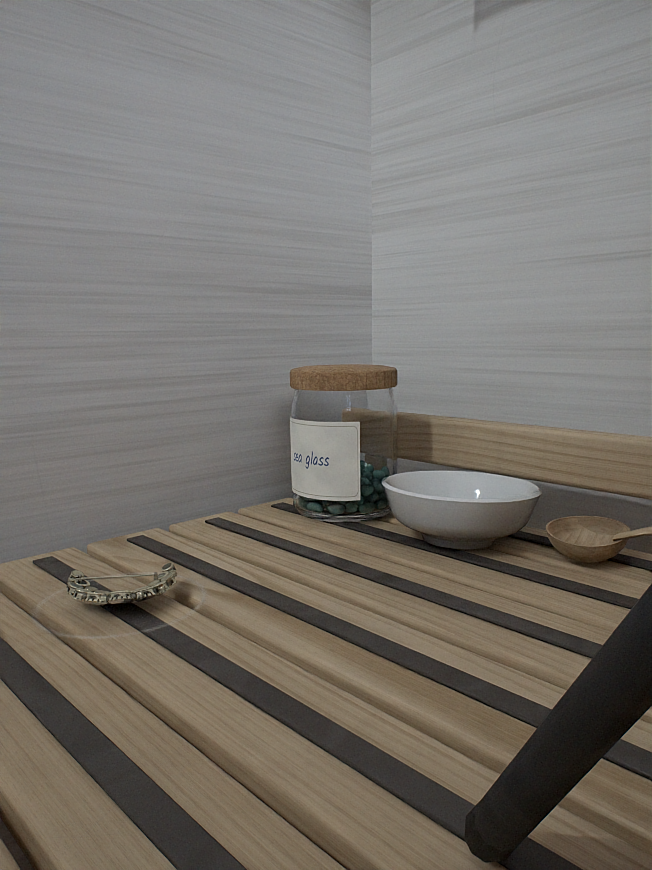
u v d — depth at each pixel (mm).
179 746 219
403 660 268
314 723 226
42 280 423
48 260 424
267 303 542
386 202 596
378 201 603
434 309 571
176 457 500
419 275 579
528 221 500
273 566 387
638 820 183
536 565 379
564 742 122
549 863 166
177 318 489
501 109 506
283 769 206
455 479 462
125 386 467
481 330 540
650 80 429
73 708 238
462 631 298
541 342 503
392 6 568
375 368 457
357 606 339
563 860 167
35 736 225
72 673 267
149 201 465
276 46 523
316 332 580
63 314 433
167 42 463
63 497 445
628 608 318
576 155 468
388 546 416
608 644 108
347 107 578
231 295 518
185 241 487
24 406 423
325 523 468
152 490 489
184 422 501
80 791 198
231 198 509
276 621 311
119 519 474
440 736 229
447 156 545
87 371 448
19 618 319
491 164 517
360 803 191
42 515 437
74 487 450
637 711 109
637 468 390
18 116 404
